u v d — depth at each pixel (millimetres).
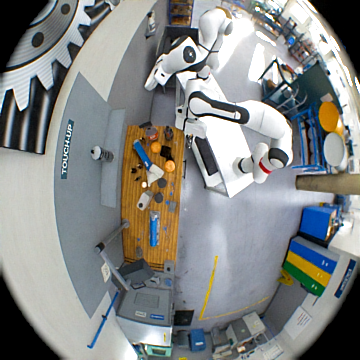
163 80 436
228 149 1013
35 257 115
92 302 358
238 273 1943
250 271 1957
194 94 397
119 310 588
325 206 1858
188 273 1900
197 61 393
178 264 1896
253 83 2033
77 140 411
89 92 416
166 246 1006
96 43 311
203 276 1911
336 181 721
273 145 372
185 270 1899
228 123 1018
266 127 331
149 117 1826
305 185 1687
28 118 105
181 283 1890
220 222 1940
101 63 432
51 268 181
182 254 1902
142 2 442
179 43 313
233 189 1009
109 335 339
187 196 1923
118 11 292
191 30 1175
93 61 361
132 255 989
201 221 1926
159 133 1020
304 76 754
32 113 117
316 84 658
